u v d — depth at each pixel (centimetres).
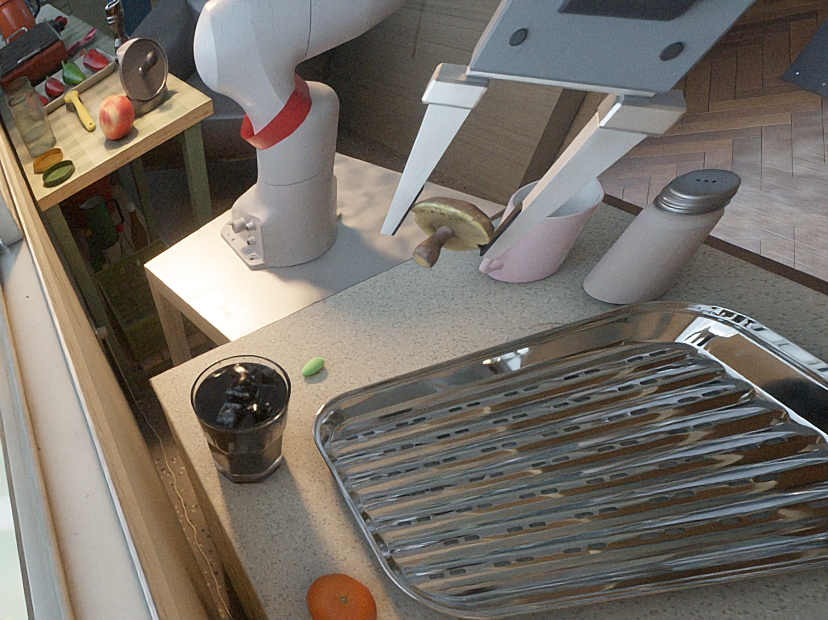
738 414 33.8
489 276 48.4
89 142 107.7
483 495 38.0
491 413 41.2
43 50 141.8
